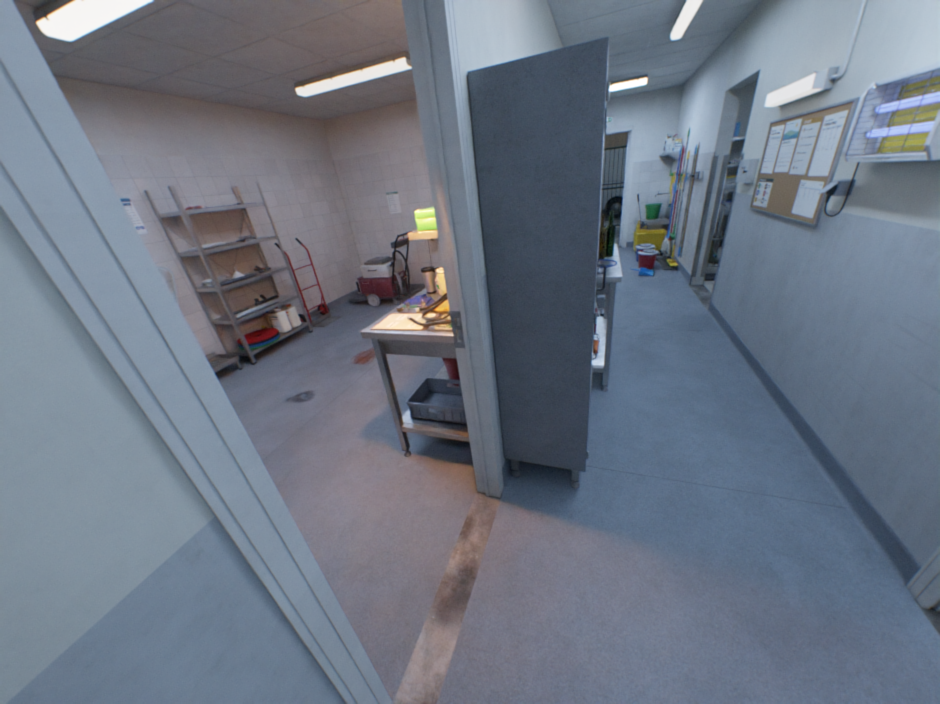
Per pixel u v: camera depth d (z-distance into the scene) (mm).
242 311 3681
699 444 1967
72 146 287
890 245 1404
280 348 4040
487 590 1391
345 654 662
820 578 1298
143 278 337
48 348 285
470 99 1109
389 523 1726
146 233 3070
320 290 4736
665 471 1824
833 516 1505
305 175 4669
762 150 2599
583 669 1138
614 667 1134
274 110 4105
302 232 4674
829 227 1786
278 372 3456
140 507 350
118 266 321
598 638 1208
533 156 1126
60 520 297
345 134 4886
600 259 2511
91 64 2412
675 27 2871
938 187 1217
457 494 1841
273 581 498
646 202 6406
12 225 263
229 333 3815
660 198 6305
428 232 1448
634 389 2517
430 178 1141
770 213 2389
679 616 1240
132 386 333
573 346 1398
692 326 3343
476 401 1524
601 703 1061
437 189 1151
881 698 1005
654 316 3661
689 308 3749
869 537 1408
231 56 2558
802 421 1915
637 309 3889
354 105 4324
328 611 611
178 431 373
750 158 2806
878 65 1521
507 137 1125
